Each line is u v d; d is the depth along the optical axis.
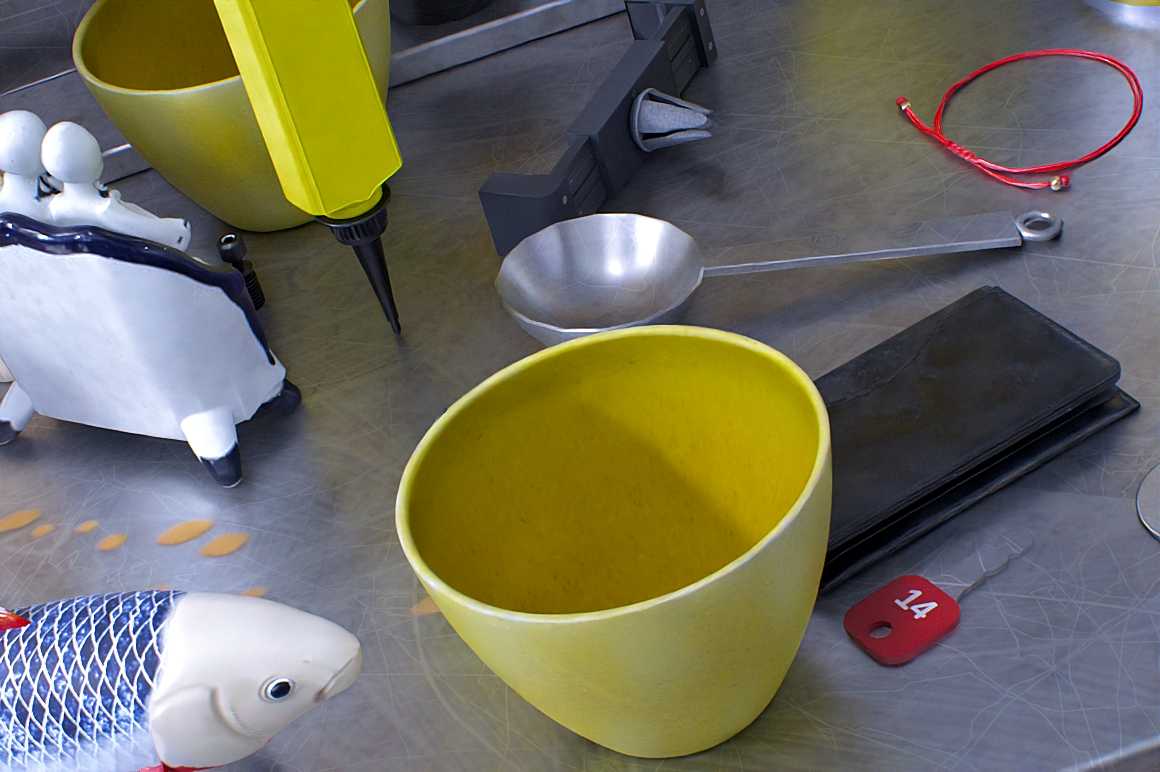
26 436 0.810
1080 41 0.839
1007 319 0.725
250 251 0.859
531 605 0.664
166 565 0.746
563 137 0.867
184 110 0.808
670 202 0.824
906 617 0.657
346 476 0.757
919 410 0.702
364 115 0.754
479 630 0.599
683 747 0.633
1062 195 0.779
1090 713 0.621
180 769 0.622
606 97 0.832
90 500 0.777
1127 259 0.749
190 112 0.809
